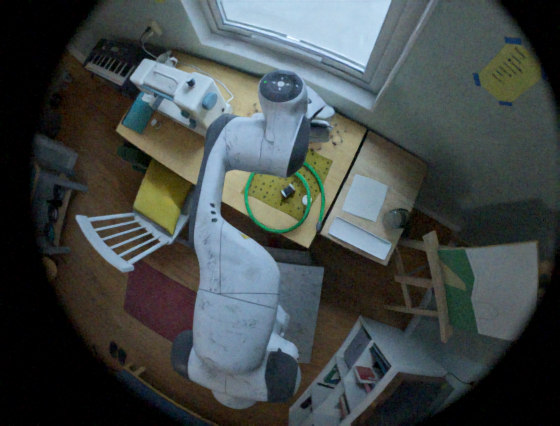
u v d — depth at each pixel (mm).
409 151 1031
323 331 1542
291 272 935
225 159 398
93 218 895
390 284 1603
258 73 1049
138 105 1027
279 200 958
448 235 1637
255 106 1029
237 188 966
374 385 966
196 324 243
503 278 524
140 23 924
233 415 1346
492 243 1127
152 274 1589
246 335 236
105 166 1751
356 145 999
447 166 944
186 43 1014
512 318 454
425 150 942
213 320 236
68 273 1542
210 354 217
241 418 1340
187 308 1550
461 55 426
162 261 1619
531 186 618
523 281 434
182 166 981
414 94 676
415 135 887
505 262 520
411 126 848
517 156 568
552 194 535
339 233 944
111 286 1556
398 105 777
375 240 939
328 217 958
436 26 398
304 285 926
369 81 869
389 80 680
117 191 1711
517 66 320
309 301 913
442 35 411
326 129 565
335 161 987
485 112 532
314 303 912
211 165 371
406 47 528
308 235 936
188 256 1632
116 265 756
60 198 1441
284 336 883
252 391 247
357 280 1612
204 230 308
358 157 1001
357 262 1635
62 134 1825
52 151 1378
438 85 574
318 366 1481
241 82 1051
